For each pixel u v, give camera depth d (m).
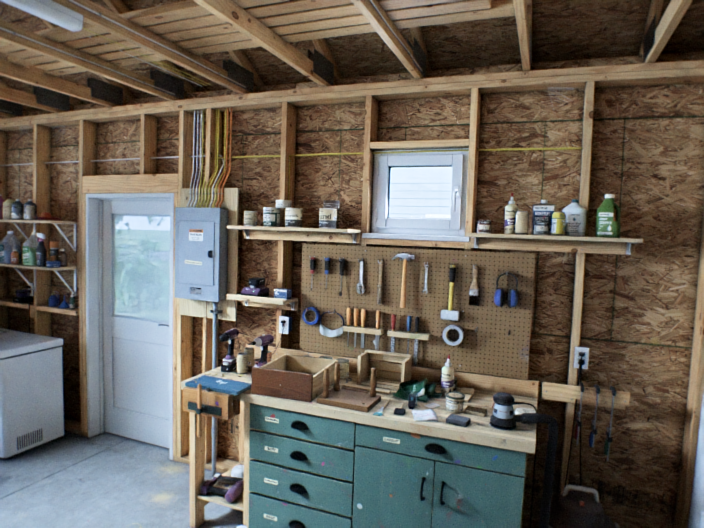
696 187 2.511
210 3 2.005
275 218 3.154
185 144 3.555
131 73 3.158
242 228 3.120
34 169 4.125
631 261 2.643
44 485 3.247
